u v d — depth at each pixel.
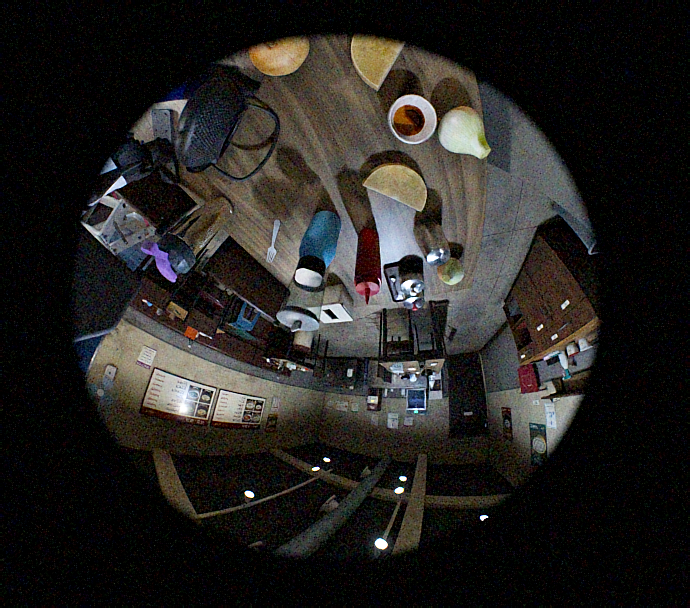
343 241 0.419
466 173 0.210
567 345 0.496
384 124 0.180
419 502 0.926
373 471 1.826
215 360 2.228
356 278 0.299
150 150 0.142
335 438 3.655
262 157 0.246
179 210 0.305
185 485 0.719
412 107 0.133
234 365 2.514
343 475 2.004
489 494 0.787
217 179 0.281
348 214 0.350
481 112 0.111
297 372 3.886
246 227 0.407
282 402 3.230
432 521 0.690
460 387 2.956
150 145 0.137
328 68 0.109
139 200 0.206
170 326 1.649
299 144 0.226
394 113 0.147
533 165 0.174
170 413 1.331
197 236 0.256
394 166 0.222
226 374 2.335
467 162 0.193
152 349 1.400
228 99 0.101
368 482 1.485
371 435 3.322
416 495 1.074
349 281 0.559
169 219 0.283
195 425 1.580
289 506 1.017
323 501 1.216
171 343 1.664
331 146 0.226
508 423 1.428
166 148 0.173
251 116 0.173
